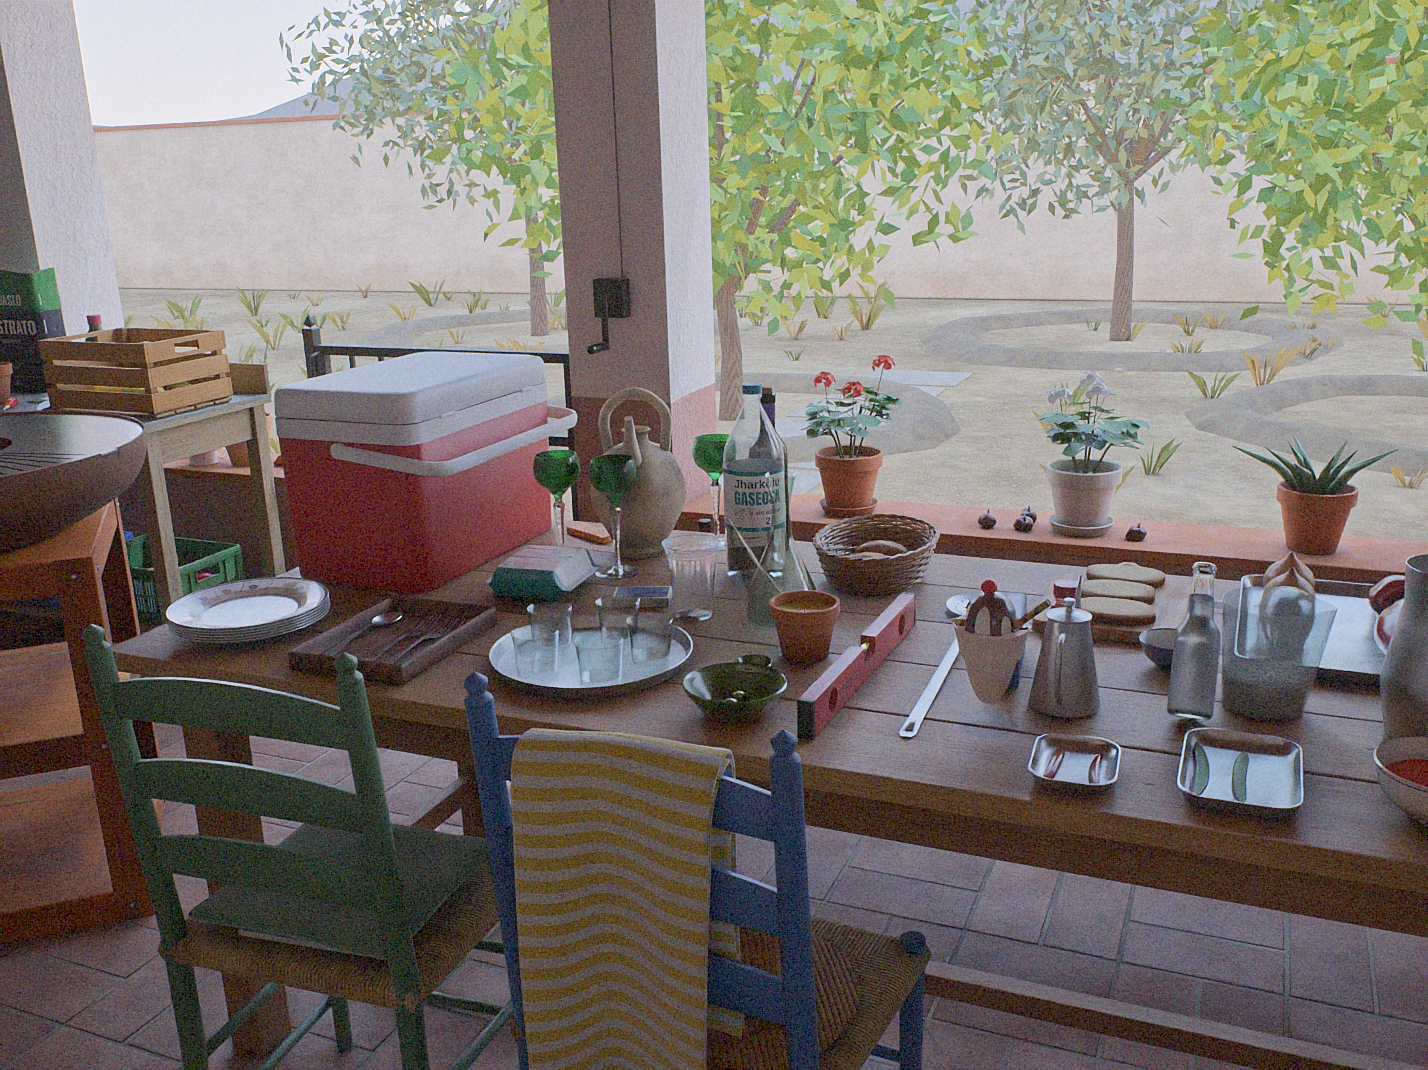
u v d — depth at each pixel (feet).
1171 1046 6.346
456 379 7.412
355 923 5.683
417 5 37.207
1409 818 4.554
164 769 5.423
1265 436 21.422
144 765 5.477
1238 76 18.836
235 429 12.530
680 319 11.162
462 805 9.028
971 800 4.857
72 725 8.336
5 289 13.053
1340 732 5.228
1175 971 7.739
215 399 12.282
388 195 52.139
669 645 6.363
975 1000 6.720
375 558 7.350
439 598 7.215
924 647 6.273
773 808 4.199
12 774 8.123
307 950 5.731
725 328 24.377
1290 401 24.563
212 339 12.092
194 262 57.124
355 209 52.959
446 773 10.572
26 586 7.866
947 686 5.801
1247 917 8.256
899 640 6.330
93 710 8.182
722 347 24.576
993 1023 7.326
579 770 4.415
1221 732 5.133
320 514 7.418
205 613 6.806
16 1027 7.560
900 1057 5.768
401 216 52.166
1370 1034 7.139
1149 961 7.840
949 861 9.019
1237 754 5.037
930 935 8.172
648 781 4.314
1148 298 41.691
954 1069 6.968
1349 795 4.727
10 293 13.051
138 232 57.941
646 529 7.693
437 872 6.059
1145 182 40.781
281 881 5.403
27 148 13.417
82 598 7.985
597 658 6.224
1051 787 4.820
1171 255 41.063
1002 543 10.292
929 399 25.145
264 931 5.722
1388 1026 7.198
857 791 5.044
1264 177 39.409
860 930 5.755
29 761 8.138
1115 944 8.019
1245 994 7.509
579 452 11.634
